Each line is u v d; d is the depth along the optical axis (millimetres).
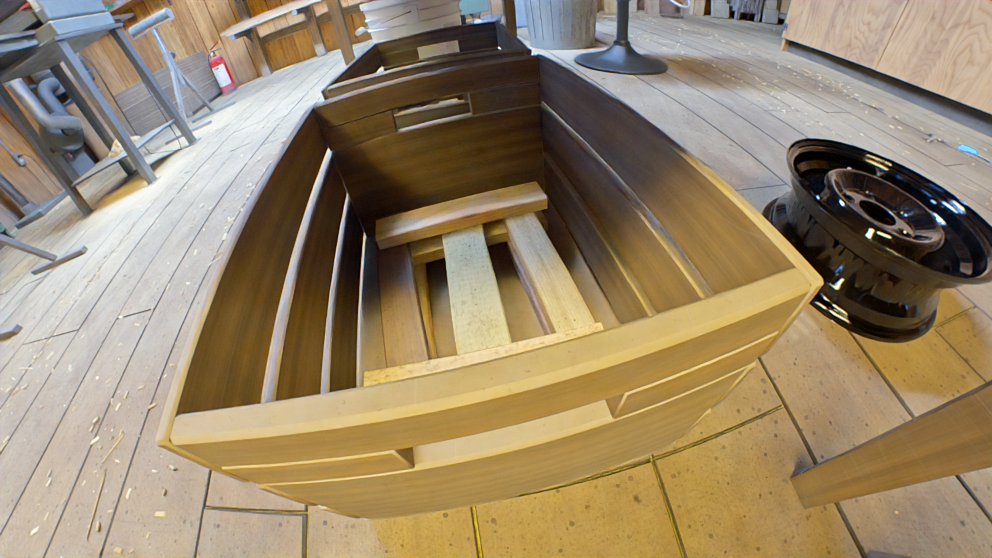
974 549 158
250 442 120
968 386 252
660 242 275
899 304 306
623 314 389
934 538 176
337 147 466
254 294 227
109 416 406
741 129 775
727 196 180
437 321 460
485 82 444
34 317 664
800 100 946
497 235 502
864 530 204
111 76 2239
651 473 305
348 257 475
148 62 2289
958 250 291
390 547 286
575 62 1277
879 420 267
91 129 2136
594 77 1112
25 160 1726
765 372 352
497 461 188
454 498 257
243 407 126
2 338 614
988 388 98
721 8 2562
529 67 437
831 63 1312
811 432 285
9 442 372
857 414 280
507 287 483
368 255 567
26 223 1589
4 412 423
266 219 263
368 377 323
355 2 2485
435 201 572
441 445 181
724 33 1920
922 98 916
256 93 2086
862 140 721
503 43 702
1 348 585
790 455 276
